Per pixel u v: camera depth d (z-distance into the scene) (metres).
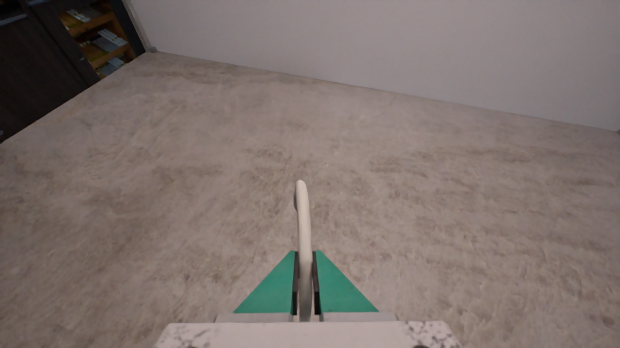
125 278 0.409
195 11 0.780
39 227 0.462
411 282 0.419
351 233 0.475
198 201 0.510
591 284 0.427
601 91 0.645
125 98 0.736
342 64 0.780
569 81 0.647
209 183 0.541
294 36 0.754
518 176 0.584
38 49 1.260
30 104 1.281
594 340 0.373
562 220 0.509
